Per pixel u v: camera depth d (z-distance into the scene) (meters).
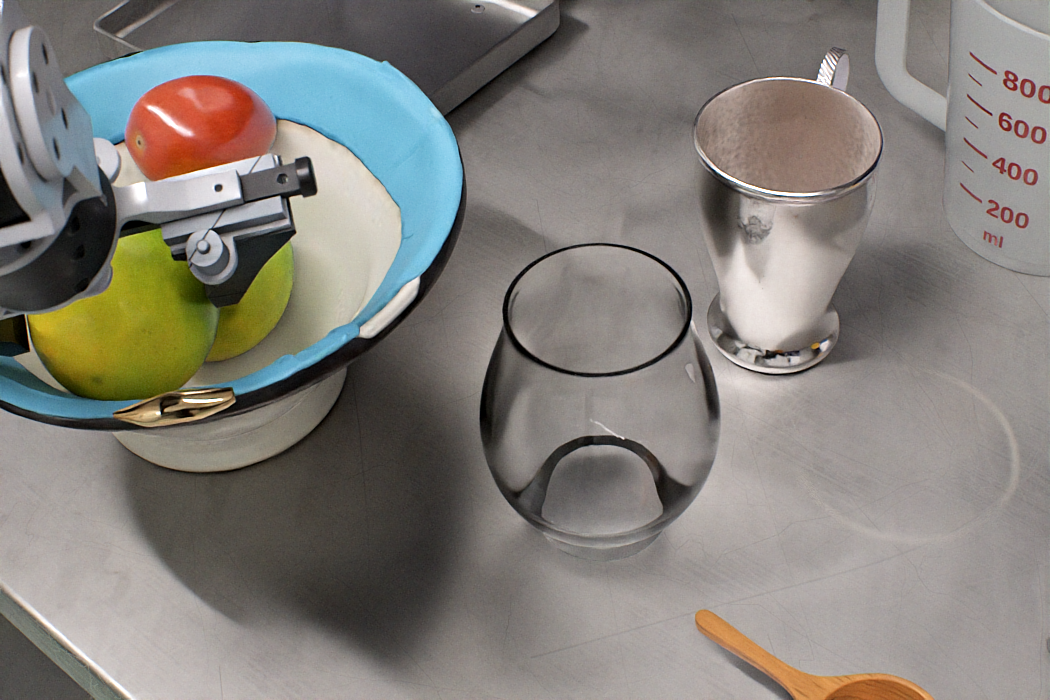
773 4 0.845
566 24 0.838
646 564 0.578
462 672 0.547
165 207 0.458
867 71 0.796
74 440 0.636
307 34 0.838
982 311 0.665
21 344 0.541
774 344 0.636
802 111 0.622
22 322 0.548
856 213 0.578
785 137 0.633
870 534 0.582
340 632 0.562
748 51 0.813
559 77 0.803
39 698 1.337
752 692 0.535
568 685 0.541
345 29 0.839
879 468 0.605
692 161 0.748
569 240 0.711
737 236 0.586
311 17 0.850
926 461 0.606
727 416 0.629
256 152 0.635
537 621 0.562
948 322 0.661
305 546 0.591
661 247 0.704
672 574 0.574
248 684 0.546
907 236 0.702
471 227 0.720
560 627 0.560
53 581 0.582
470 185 0.742
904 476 0.601
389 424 0.635
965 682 0.531
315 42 0.831
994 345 0.650
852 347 0.654
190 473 0.620
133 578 0.582
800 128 0.628
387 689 0.543
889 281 0.681
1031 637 0.542
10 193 0.350
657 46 0.819
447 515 0.600
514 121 0.777
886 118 0.767
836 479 0.602
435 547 0.589
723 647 0.549
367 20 0.844
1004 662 0.535
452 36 0.827
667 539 0.586
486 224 0.721
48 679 1.352
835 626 0.553
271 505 0.607
